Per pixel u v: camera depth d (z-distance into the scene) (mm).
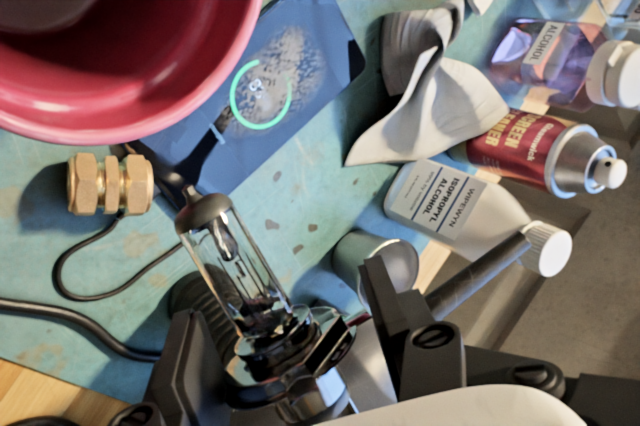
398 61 448
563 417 97
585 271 700
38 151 351
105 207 348
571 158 430
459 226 437
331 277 501
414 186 480
